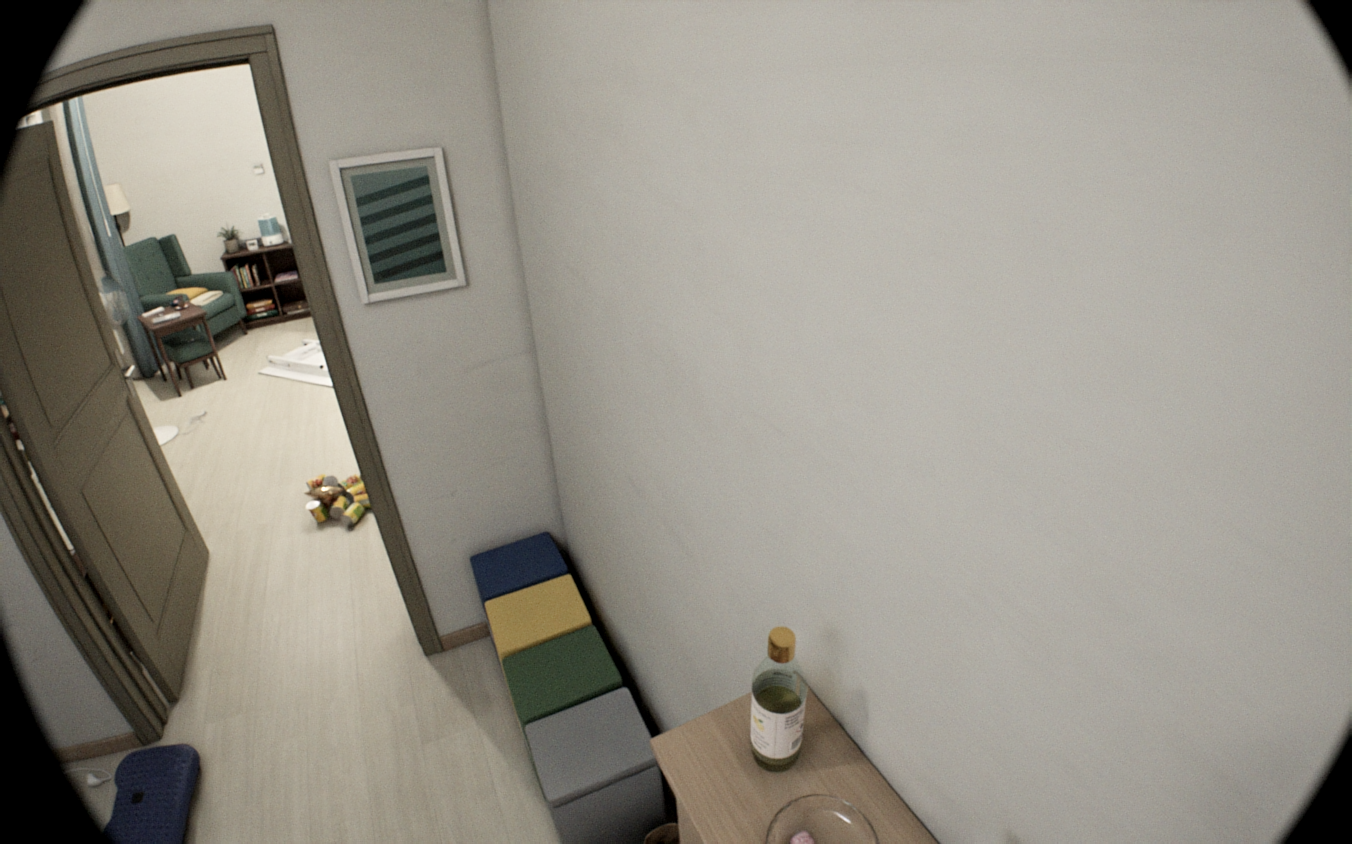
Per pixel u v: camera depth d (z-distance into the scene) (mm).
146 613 2114
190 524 2773
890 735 718
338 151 1614
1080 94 360
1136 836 430
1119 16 325
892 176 519
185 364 4581
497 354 2052
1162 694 397
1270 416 307
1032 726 514
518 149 1663
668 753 789
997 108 415
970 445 513
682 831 891
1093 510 422
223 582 2743
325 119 1568
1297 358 288
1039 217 409
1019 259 431
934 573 589
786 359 732
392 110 1636
